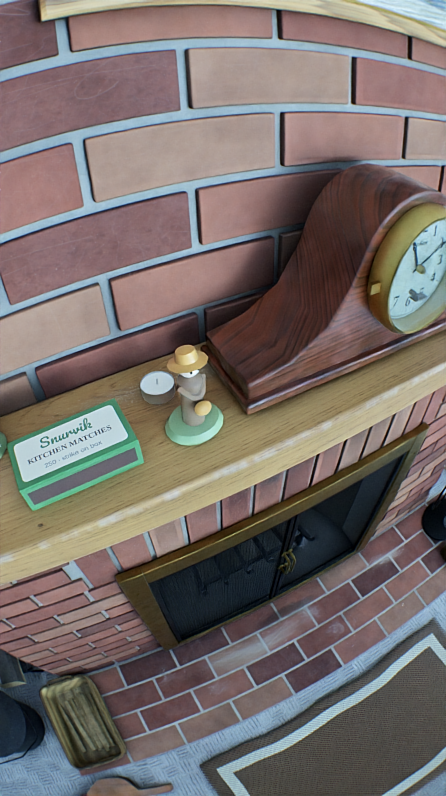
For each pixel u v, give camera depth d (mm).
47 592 803
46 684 1183
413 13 315
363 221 383
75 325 456
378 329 468
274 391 450
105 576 851
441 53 377
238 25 298
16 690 1263
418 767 925
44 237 376
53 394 500
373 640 1345
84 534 376
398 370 490
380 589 1489
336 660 1312
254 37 313
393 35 344
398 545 1613
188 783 1017
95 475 399
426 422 1105
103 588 886
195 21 283
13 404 482
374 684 1213
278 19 307
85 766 967
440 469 1528
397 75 388
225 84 341
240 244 483
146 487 402
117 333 498
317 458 915
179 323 516
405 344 502
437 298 430
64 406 482
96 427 409
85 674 1332
